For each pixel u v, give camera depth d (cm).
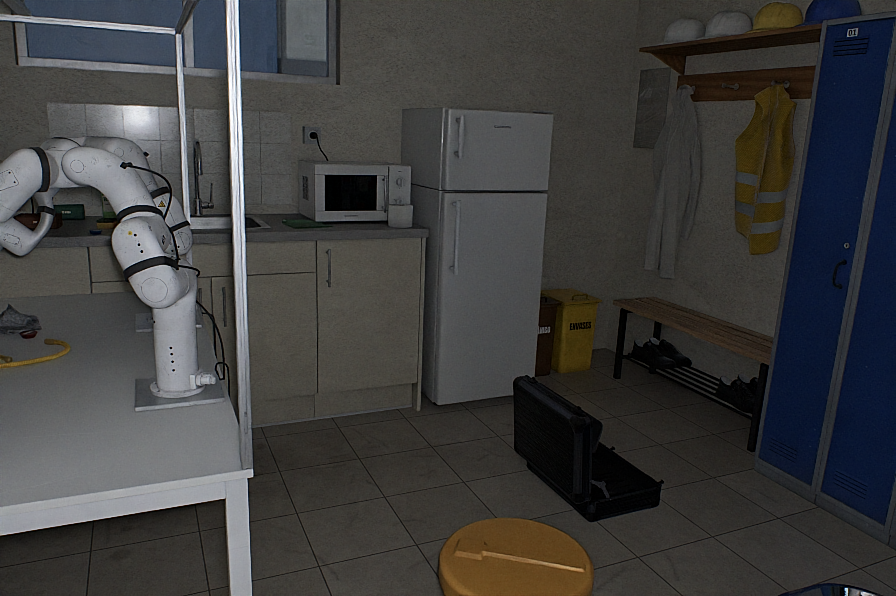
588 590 149.1
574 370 402.9
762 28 293.9
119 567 209.7
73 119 297.2
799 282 263.2
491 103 378.0
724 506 260.6
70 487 118.6
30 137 292.8
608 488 263.8
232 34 109.6
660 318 356.2
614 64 404.6
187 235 206.0
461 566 153.5
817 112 251.4
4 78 283.9
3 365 172.2
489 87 375.3
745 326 345.4
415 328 326.4
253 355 297.0
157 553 217.5
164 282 144.7
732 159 346.1
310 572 211.8
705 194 364.3
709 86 354.4
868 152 234.6
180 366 156.9
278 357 301.8
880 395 236.2
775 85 312.4
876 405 237.8
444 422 326.1
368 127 352.9
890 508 235.2
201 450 134.3
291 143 338.8
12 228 175.5
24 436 136.6
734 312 351.4
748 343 317.0
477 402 352.0
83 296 245.7
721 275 357.8
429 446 300.6
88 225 281.9
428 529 237.7
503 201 323.3
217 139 323.5
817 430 260.0
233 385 296.4
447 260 318.4
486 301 332.4
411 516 245.3
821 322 255.6
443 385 333.6
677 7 373.7
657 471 286.3
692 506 259.7
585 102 402.6
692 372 366.6
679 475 283.6
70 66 299.0
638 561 224.3
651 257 385.8
